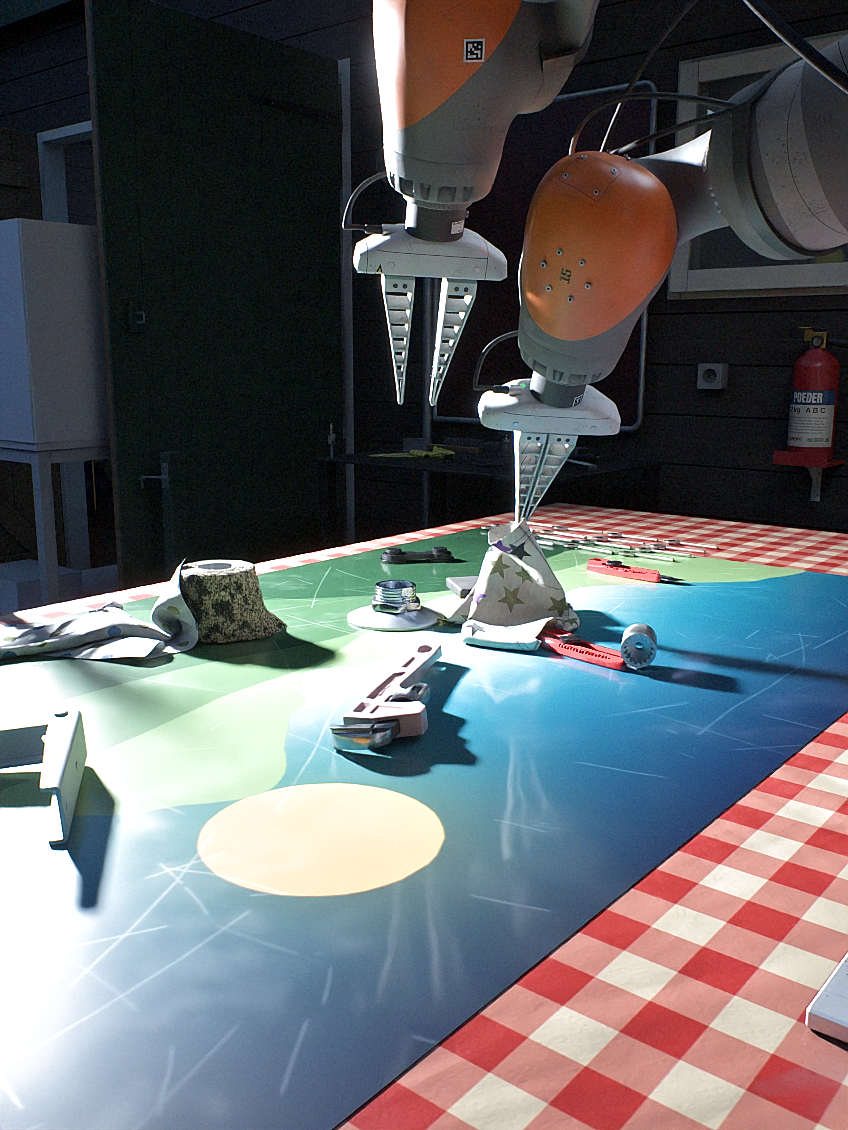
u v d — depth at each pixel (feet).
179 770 2.498
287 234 10.720
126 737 2.711
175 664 3.347
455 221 3.009
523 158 9.688
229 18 12.022
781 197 2.418
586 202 2.697
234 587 3.561
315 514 11.590
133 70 9.061
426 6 2.559
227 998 1.616
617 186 2.678
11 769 2.500
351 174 11.211
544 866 2.037
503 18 2.605
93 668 3.301
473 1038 1.527
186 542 9.649
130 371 9.438
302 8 11.288
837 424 8.357
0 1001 1.607
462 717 2.870
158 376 9.687
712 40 8.517
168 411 9.828
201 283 9.938
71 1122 1.355
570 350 3.020
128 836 2.156
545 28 2.707
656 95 2.546
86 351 9.497
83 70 13.926
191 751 2.617
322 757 2.582
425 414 10.800
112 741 2.682
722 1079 1.443
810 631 3.778
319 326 11.257
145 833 2.170
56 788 2.090
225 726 2.793
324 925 1.824
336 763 2.544
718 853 2.097
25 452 9.438
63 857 2.065
